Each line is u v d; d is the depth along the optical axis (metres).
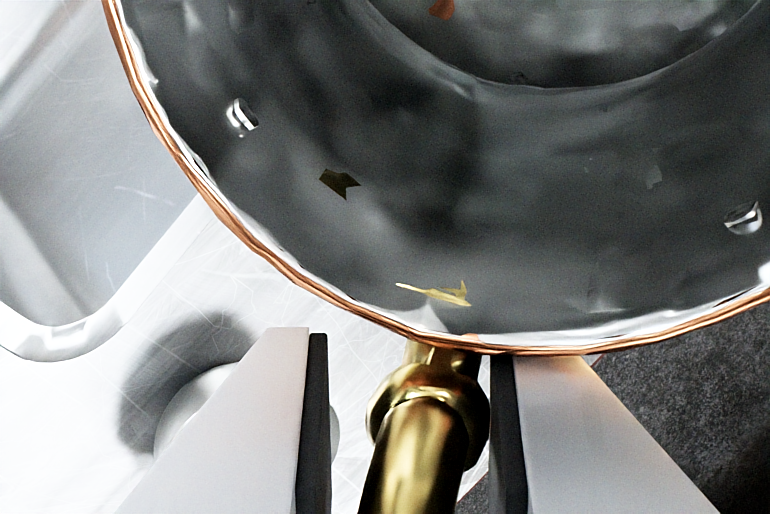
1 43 0.597
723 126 0.196
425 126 0.212
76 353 0.545
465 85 0.228
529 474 0.161
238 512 0.159
